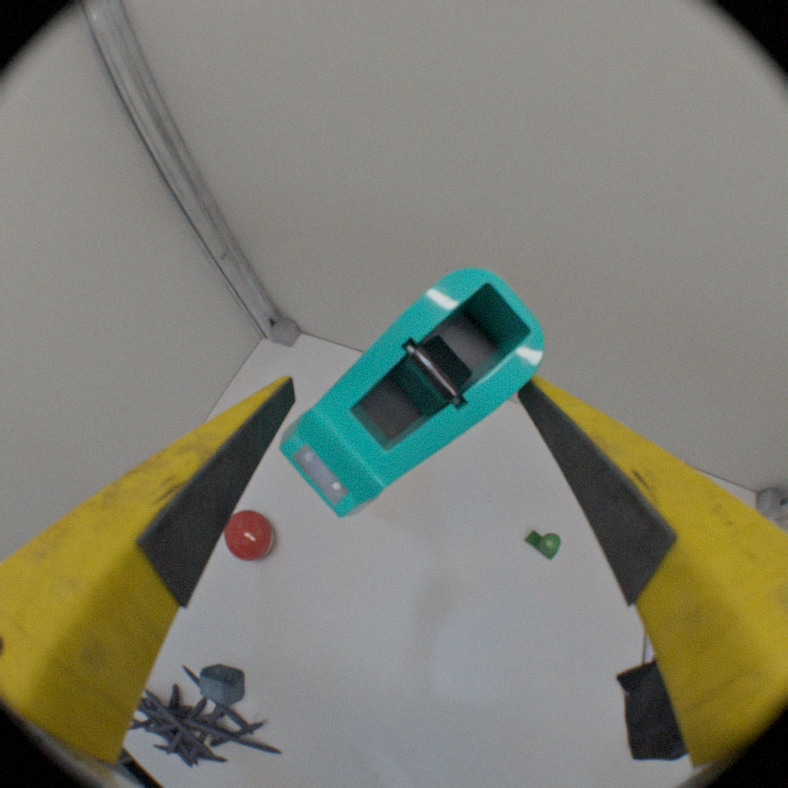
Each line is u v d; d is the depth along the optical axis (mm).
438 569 390
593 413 83
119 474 407
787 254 112
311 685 325
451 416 107
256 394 108
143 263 357
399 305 423
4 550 205
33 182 167
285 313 586
